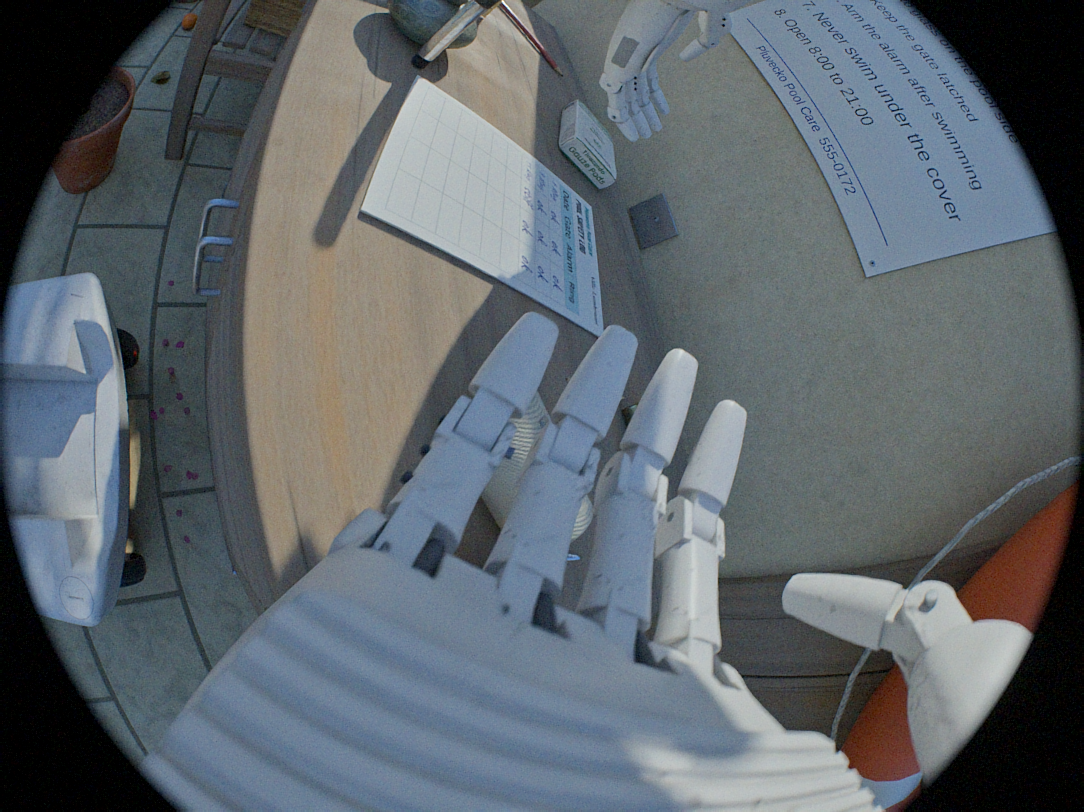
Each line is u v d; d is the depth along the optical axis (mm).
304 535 126
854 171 269
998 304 184
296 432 132
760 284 362
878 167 249
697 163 388
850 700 263
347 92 165
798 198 320
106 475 332
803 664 311
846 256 297
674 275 425
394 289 178
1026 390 166
